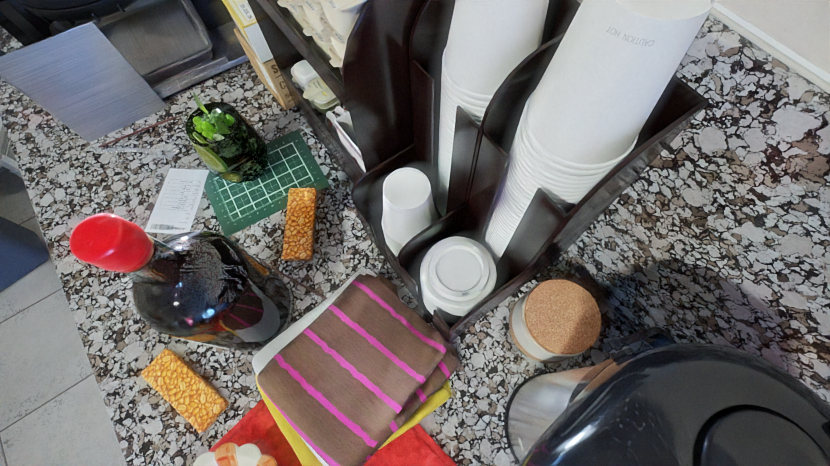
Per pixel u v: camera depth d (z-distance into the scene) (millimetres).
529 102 297
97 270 566
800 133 234
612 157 275
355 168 522
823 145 227
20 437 1297
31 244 1476
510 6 263
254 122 670
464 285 444
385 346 484
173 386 488
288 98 658
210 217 598
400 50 349
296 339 484
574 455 203
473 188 405
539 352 475
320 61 364
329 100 561
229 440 472
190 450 472
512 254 418
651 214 371
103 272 564
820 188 241
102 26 735
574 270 557
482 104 338
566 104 247
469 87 329
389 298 518
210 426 482
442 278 448
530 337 455
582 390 264
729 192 293
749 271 317
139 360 515
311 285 553
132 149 650
